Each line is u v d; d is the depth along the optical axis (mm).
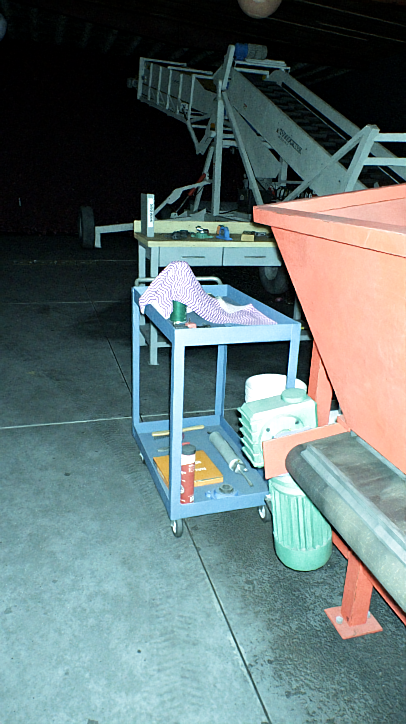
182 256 3772
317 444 1345
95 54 18360
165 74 11925
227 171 15261
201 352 4333
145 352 4278
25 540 2046
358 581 1640
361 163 5835
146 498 2344
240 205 9710
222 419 2740
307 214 1271
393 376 1104
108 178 13987
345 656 1600
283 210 1398
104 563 1942
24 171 13651
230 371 3932
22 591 1798
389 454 1182
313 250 1328
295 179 15772
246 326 1842
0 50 17194
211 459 2436
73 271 7661
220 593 1824
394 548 975
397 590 937
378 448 1223
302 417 1488
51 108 15629
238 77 8995
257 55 9000
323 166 6456
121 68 17944
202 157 15415
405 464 1129
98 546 2030
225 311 2207
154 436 2587
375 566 998
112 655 1572
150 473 2304
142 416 3144
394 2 11711
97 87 16981
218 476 2242
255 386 2805
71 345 4377
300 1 13243
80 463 2604
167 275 1976
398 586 937
